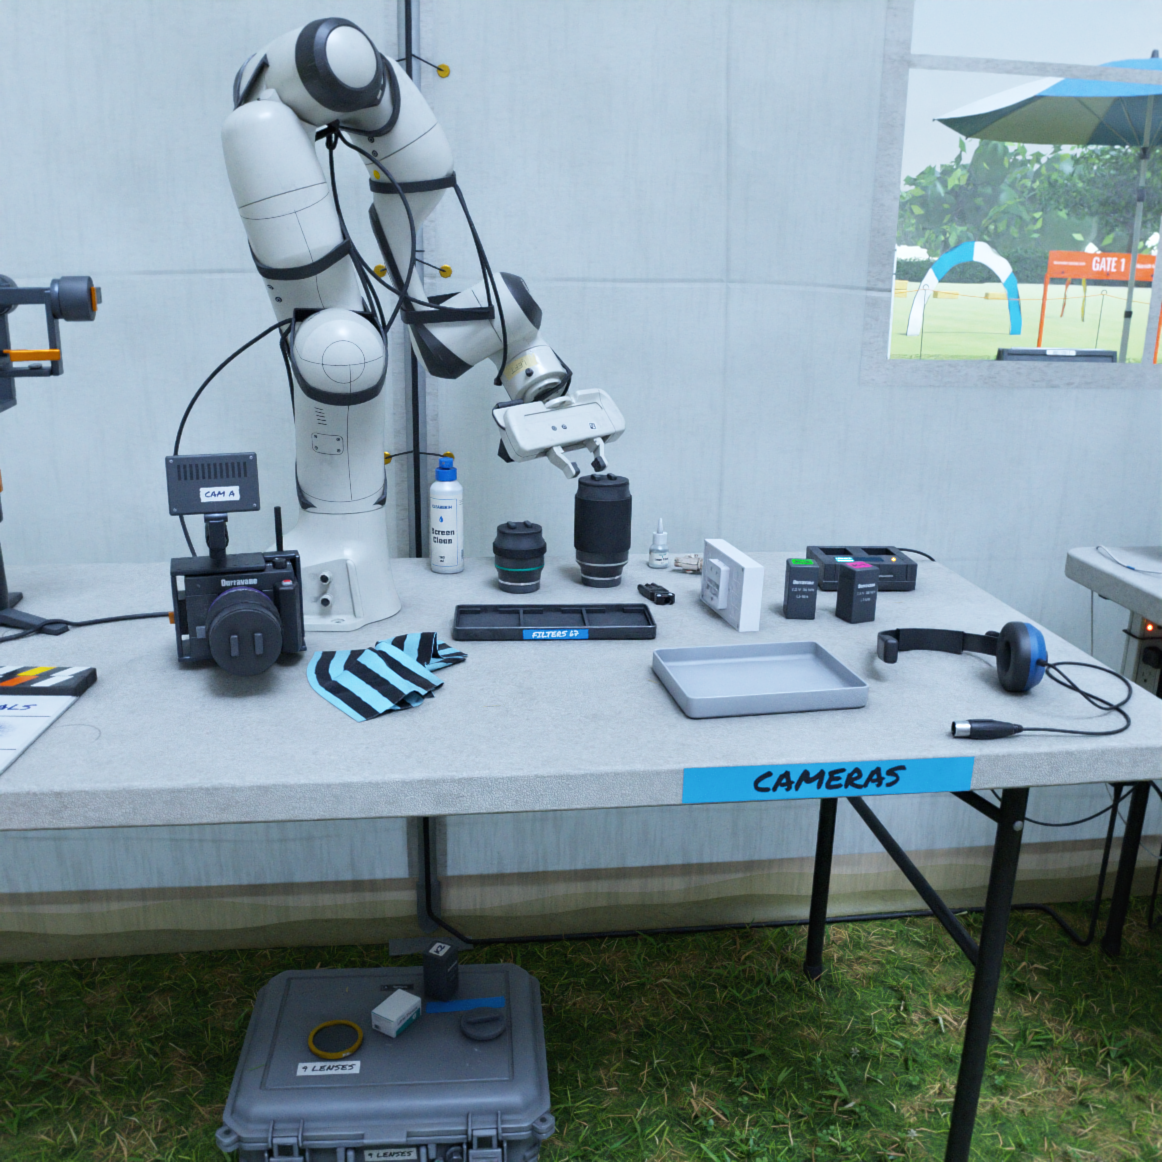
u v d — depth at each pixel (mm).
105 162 1579
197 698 1150
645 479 1812
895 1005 1820
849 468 1850
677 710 1141
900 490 1873
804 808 2025
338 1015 1522
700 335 1757
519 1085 1398
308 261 1273
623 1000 1828
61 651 1278
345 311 1283
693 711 1114
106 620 1378
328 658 1269
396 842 1944
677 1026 1766
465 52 1598
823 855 1811
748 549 1868
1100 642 2006
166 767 992
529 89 1621
